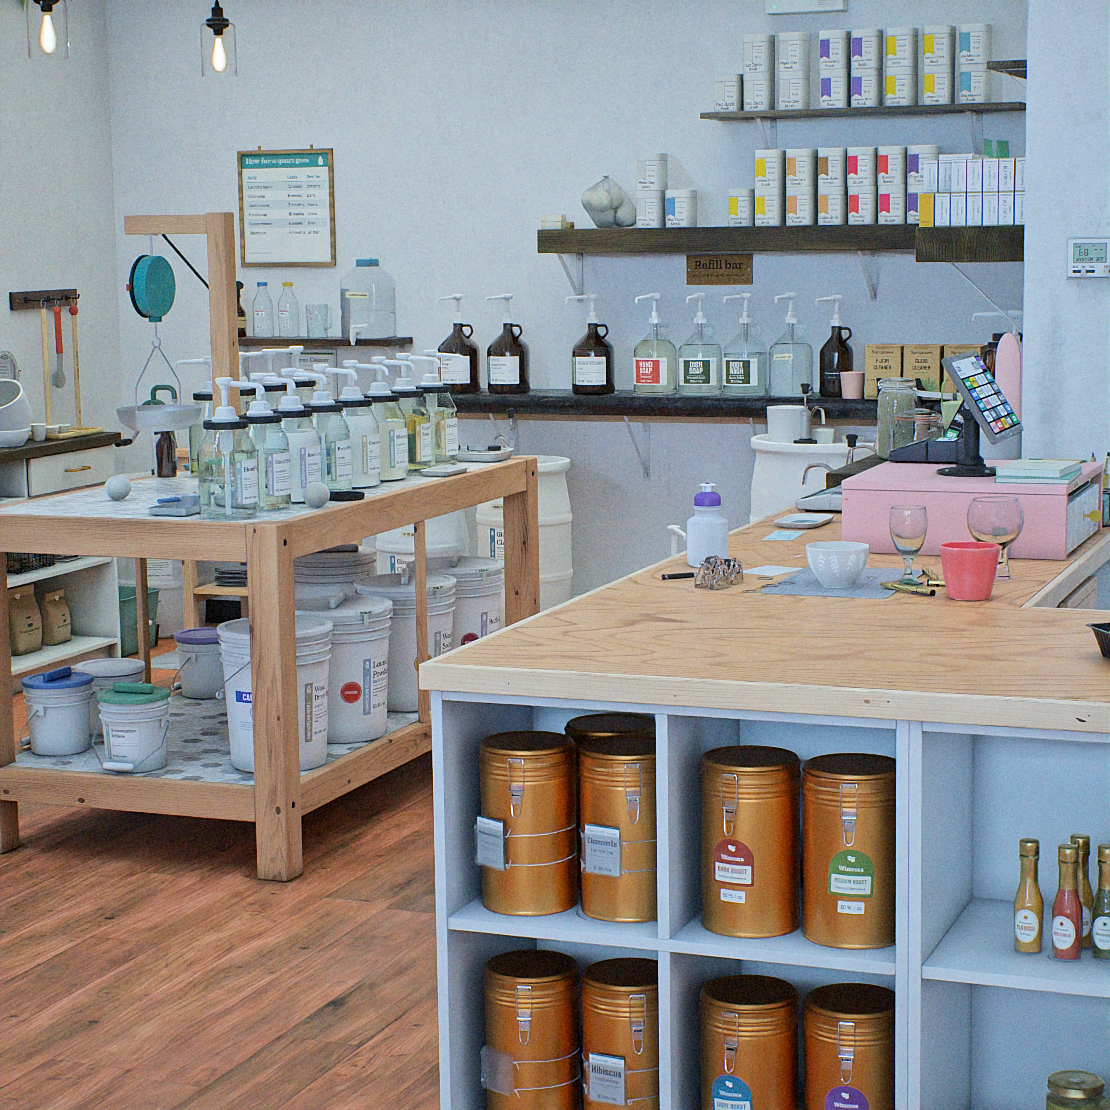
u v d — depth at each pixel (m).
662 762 3.621
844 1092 3.633
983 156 6.272
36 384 9.536
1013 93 8.589
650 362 8.911
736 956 3.619
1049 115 5.698
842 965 3.557
